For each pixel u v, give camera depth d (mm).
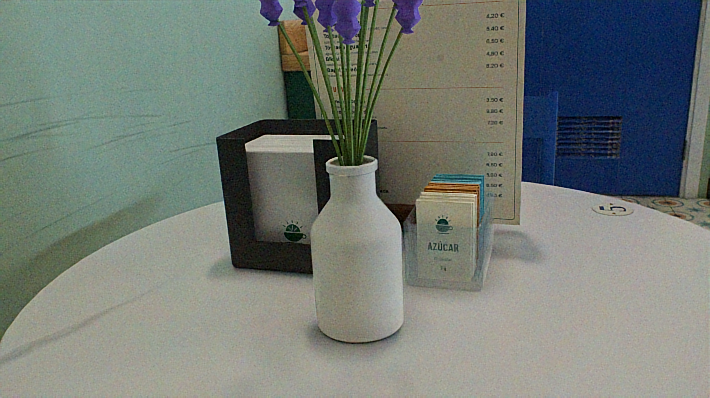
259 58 1164
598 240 571
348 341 413
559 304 454
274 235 546
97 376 394
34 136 637
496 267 525
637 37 2814
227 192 531
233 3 1054
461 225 474
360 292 400
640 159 2977
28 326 467
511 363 382
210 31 981
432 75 565
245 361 402
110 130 753
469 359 389
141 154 815
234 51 1064
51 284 543
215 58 1000
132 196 800
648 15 2774
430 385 364
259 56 1163
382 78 373
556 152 3082
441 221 478
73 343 438
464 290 485
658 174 2976
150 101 831
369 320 407
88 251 722
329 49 584
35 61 635
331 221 399
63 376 396
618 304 449
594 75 2917
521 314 442
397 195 631
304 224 533
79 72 698
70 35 682
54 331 457
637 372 365
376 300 404
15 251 618
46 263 659
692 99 2829
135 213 807
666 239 564
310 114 1289
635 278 489
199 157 961
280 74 1265
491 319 438
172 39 878
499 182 590
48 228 660
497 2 520
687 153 2907
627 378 360
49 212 660
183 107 911
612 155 3022
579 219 629
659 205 2891
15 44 609
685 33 2755
